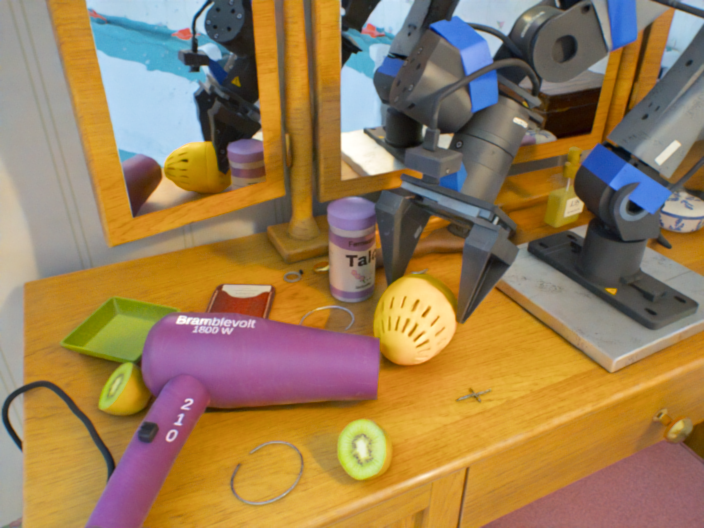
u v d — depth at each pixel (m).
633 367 0.579
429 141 0.491
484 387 0.554
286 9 0.621
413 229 0.594
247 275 0.717
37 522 0.430
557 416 0.523
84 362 0.580
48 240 0.714
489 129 0.531
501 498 0.568
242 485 0.459
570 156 0.771
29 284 0.696
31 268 0.721
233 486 0.456
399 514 0.501
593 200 0.609
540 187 0.902
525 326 0.634
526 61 0.523
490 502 0.562
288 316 0.646
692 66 0.559
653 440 0.661
